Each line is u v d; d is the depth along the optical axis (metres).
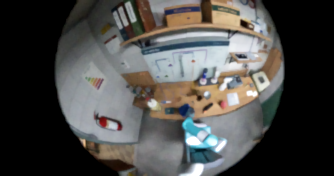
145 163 0.491
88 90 0.452
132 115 1.191
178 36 0.574
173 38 0.592
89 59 0.506
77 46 0.277
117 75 1.035
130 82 1.179
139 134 1.138
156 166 0.443
